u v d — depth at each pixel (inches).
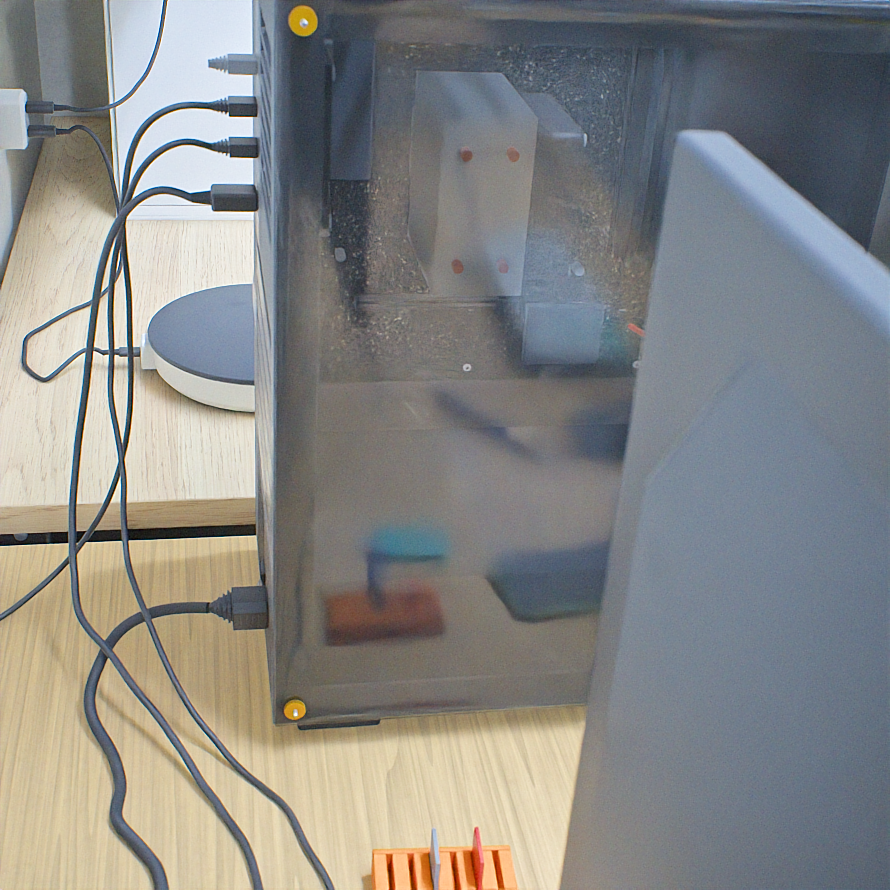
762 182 10.55
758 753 8.56
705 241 11.06
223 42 53.11
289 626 28.40
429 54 29.39
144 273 51.25
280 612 28.17
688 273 11.47
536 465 33.38
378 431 34.37
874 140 33.39
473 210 26.48
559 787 29.58
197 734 30.29
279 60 22.36
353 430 34.29
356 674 29.85
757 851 8.62
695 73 30.68
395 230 31.35
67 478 37.98
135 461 39.04
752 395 9.94
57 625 33.39
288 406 25.71
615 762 11.60
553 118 26.93
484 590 29.27
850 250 9.32
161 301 49.08
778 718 8.25
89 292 49.35
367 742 30.44
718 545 9.49
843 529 8.50
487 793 29.28
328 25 22.21
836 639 8.13
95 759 29.39
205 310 45.15
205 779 29.08
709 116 31.63
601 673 14.35
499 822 28.54
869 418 8.43
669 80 29.29
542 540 30.42
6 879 26.33
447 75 28.26
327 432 34.14
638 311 33.59
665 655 10.25
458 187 26.18
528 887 27.04
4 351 44.69
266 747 30.07
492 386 34.34
